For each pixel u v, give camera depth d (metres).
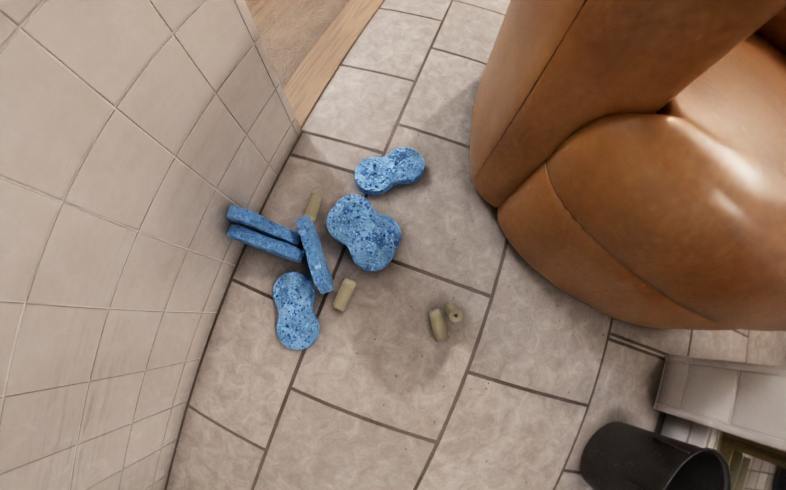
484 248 0.547
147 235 0.314
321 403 0.499
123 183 0.251
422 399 0.492
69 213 0.197
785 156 0.144
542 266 0.467
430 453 0.467
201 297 0.474
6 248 0.142
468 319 0.520
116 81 0.194
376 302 0.535
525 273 0.532
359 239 0.517
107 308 0.274
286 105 0.518
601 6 0.148
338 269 0.552
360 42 0.687
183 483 0.462
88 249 0.230
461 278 0.537
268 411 0.498
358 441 0.479
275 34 0.717
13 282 0.153
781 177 0.141
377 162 0.575
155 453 0.413
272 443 0.483
